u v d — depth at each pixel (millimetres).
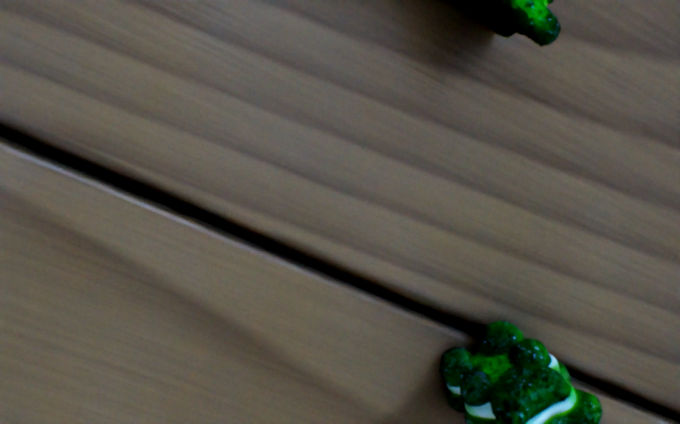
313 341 197
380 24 186
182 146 181
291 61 183
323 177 190
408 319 202
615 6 199
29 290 180
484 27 192
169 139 180
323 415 202
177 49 177
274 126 185
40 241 178
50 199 177
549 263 208
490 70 194
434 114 193
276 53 182
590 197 207
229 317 191
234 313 192
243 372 195
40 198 177
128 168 180
